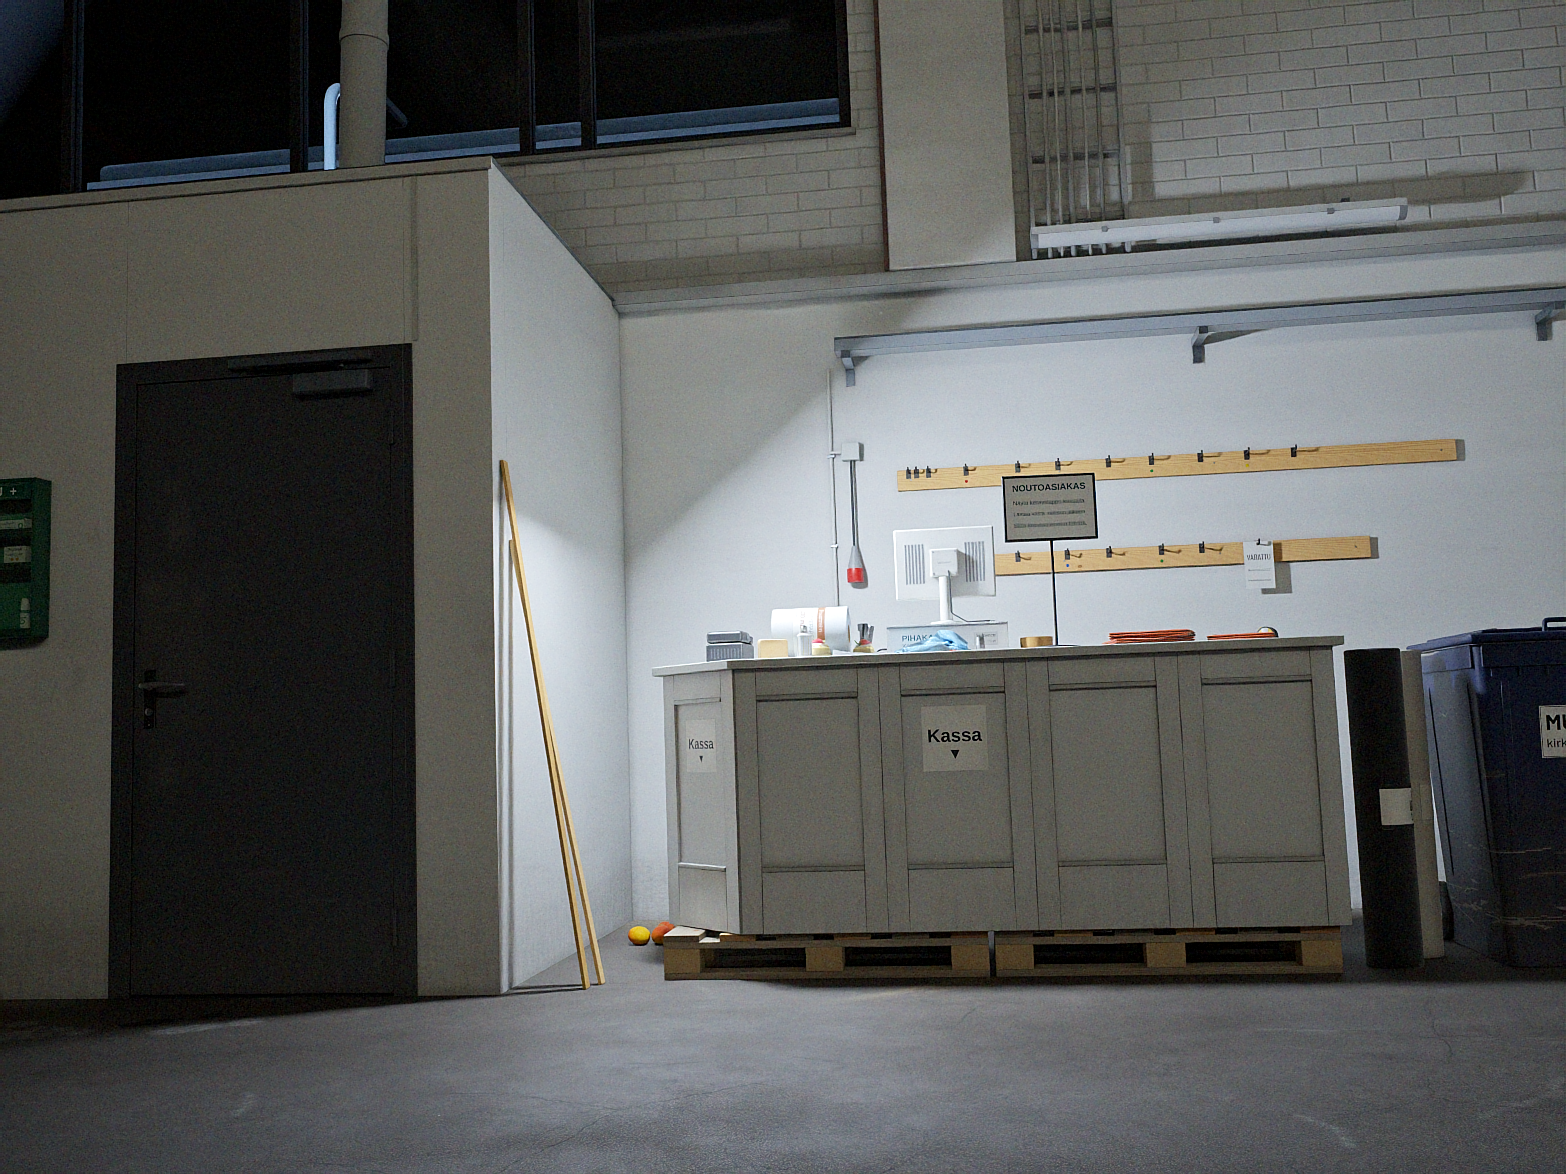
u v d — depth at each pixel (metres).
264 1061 3.726
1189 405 6.248
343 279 4.905
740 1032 3.889
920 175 6.347
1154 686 4.619
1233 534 6.170
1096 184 6.397
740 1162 2.707
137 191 5.028
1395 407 6.128
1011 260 6.268
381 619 4.760
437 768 4.693
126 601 4.888
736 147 6.645
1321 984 4.300
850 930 4.665
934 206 6.325
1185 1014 3.929
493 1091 3.323
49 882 4.841
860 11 6.626
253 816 4.756
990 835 4.645
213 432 4.908
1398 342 6.152
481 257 4.843
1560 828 4.466
